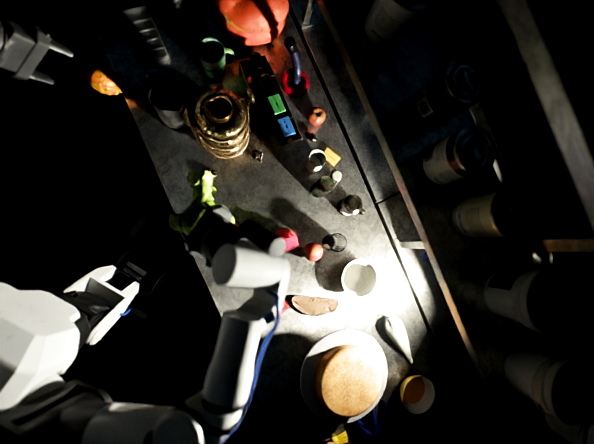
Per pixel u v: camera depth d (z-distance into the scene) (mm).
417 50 674
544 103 319
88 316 738
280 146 960
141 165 1737
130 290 931
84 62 1708
